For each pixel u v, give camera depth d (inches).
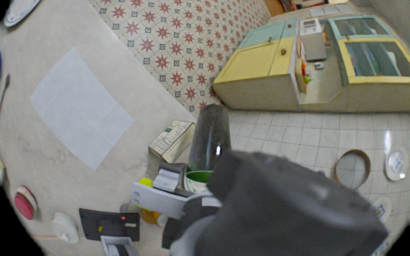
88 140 8.60
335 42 41.45
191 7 51.06
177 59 47.88
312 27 44.02
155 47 41.79
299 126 39.15
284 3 150.18
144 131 12.55
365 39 25.76
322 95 39.34
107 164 9.64
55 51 5.92
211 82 59.38
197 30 53.77
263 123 48.75
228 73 53.93
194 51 53.02
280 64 38.54
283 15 98.76
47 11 3.88
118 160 10.46
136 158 11.77
